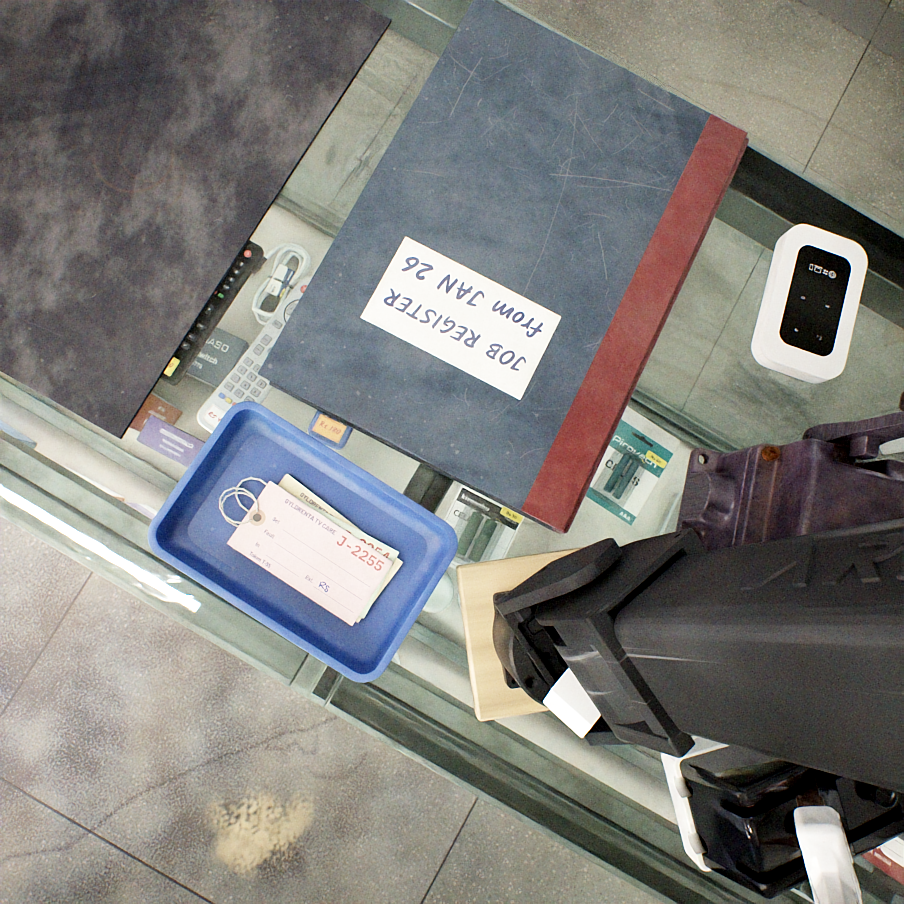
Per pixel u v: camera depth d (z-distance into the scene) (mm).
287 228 920
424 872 1217
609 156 399
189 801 1203
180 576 380
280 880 1197
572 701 283
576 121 401
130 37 406
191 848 1193
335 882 1203
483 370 376
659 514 907
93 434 845
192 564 357
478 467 369
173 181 396
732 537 353
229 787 1211
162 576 379
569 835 377
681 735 217
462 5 440
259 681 1239
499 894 1221
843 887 254
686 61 1477
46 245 385
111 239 389
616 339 384
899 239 442
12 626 1219
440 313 378
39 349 377
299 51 413
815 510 314
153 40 407
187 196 395
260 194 399
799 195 440
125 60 404
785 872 316
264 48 412
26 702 1204
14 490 379
